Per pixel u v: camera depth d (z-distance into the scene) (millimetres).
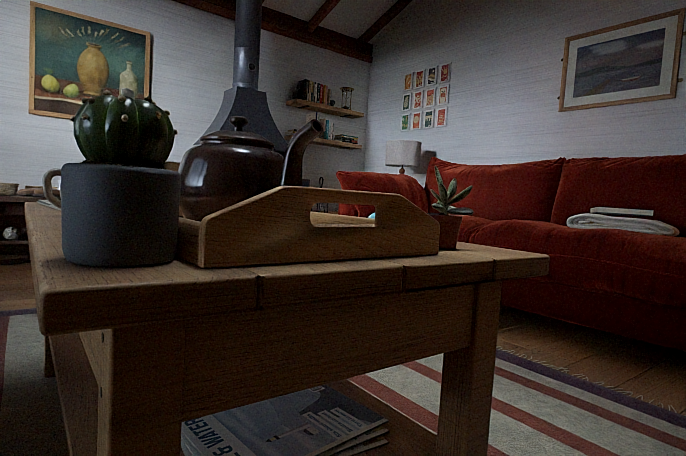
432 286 460
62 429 880
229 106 3252
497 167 2706
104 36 3065
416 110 4037
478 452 624
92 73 3041
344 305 457
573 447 930
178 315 299
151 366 334
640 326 1452
